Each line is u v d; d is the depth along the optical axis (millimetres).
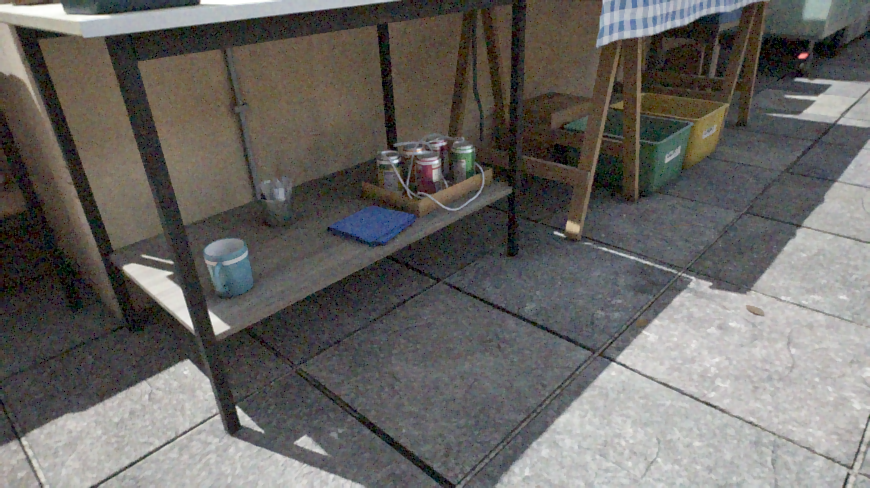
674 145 1940
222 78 1416
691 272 1488
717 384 1105
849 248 1558
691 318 1303
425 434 1024
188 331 1347
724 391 1087
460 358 1212
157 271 1175
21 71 1149
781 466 927
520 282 1477
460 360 1206
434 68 1952
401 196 1373
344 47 1656
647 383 1117
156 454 1011
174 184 1407
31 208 1312
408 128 1947
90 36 657
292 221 1357
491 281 1488
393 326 1327
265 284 1108
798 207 1807
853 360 1150
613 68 1507
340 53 1652
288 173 1642
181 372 1212
